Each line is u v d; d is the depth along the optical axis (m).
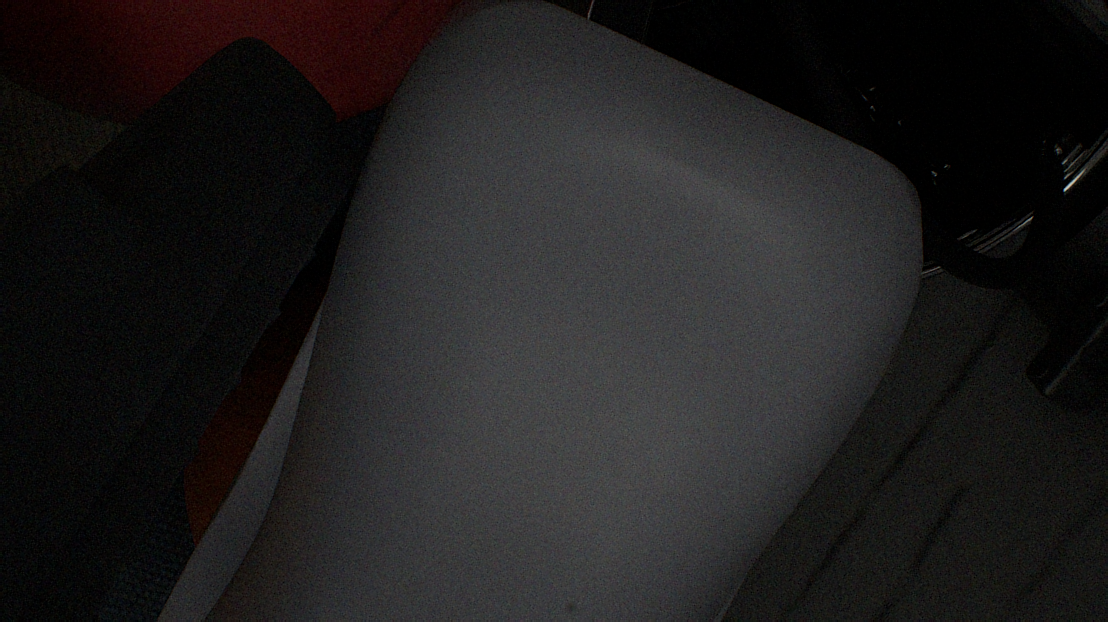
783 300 0.156
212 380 0.135
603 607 0.159
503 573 0.158
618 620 0.159
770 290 0.156
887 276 0.159
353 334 0.161
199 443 0.337
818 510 0.830
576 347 0.157
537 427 0.157
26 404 0.119
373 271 0.160
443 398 0.157
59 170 0.134
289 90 0.160
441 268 0.157
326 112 0.163
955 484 0.789
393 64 0.253
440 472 0.157
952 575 0.777
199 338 0.136
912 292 0.162
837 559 0.816
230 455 0.330
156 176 0.144
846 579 0.811
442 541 0.158
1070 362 0.745
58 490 0.117
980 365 0.798
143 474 0.125
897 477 0.809
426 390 0.157
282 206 0.152
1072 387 0.751
